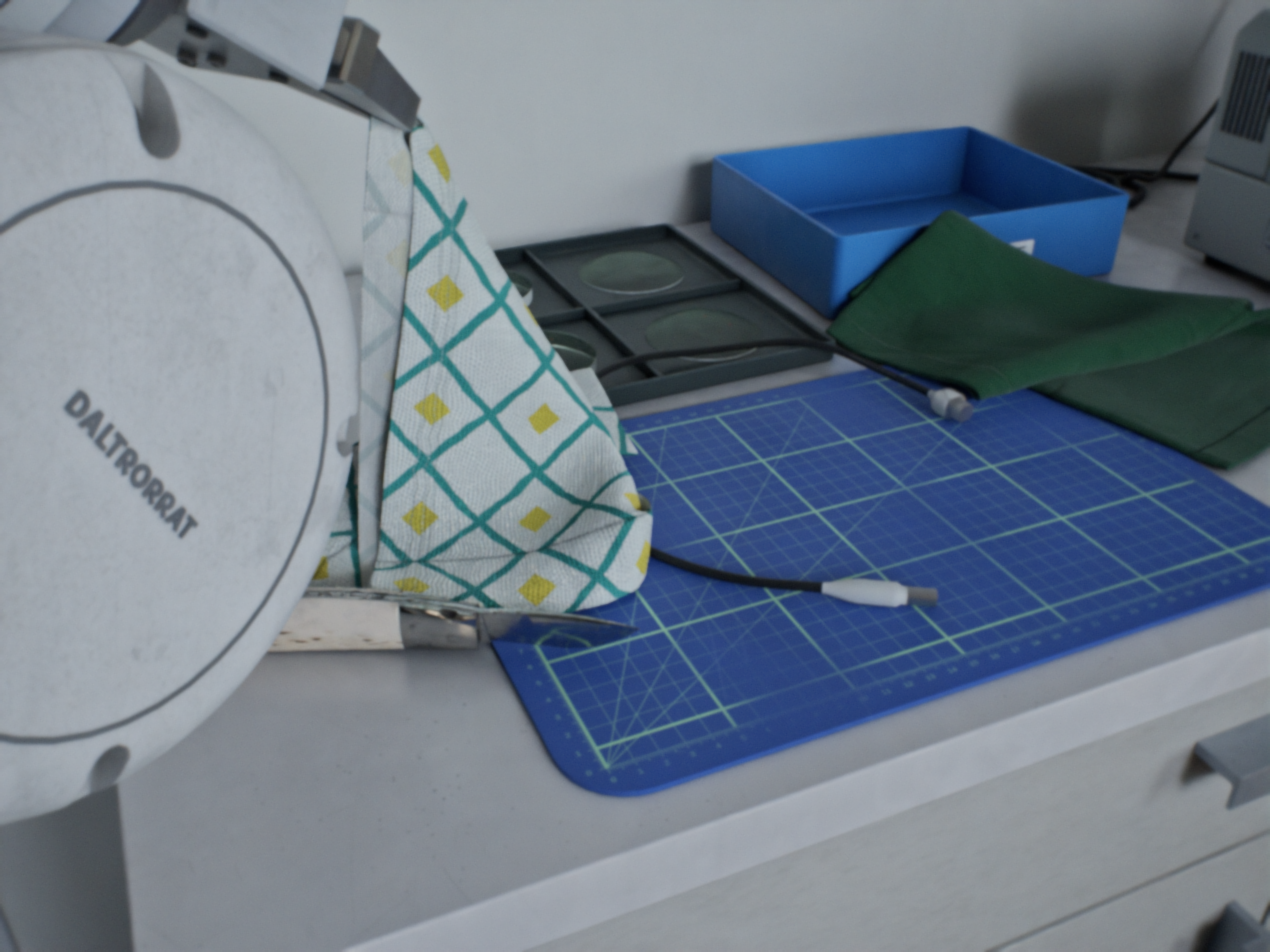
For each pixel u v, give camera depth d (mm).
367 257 461
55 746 148
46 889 955
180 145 142
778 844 411
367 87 402
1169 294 700
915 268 716
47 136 126
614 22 802
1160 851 566
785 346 694
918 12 894
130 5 303
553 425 520
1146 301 698
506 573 485
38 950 981
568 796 400
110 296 138
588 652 460
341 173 776
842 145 878
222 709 436
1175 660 461
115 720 155
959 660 457
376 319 475
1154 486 565
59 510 139
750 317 729
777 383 662
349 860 377
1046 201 847
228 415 160
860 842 458
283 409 169
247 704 439
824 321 734
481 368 495
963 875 502
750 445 598
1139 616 480
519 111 805
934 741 423
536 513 511
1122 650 466
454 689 446
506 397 505
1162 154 1040
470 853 380
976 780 443
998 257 723
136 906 362
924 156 910
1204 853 587
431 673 454
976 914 523
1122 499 555
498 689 446
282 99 739
